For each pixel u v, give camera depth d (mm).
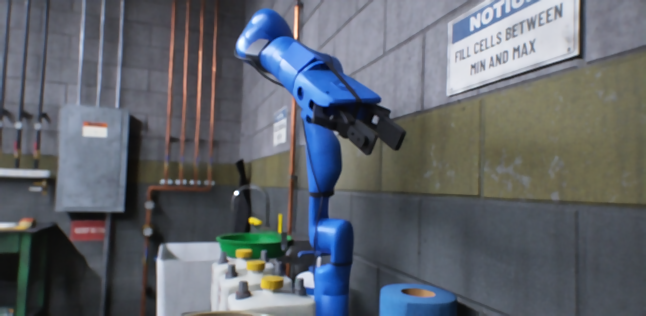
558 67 628
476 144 788
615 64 548
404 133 539
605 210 553
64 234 3308
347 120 527
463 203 816
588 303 566
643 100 512
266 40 692
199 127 3613
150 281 3507
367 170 1233
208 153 3705
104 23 3407
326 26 1651
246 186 2224
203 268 1879
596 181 564
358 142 520
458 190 831
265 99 2780
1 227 2786
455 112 853
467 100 825
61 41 3352
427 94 952
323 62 612
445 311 713
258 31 704
